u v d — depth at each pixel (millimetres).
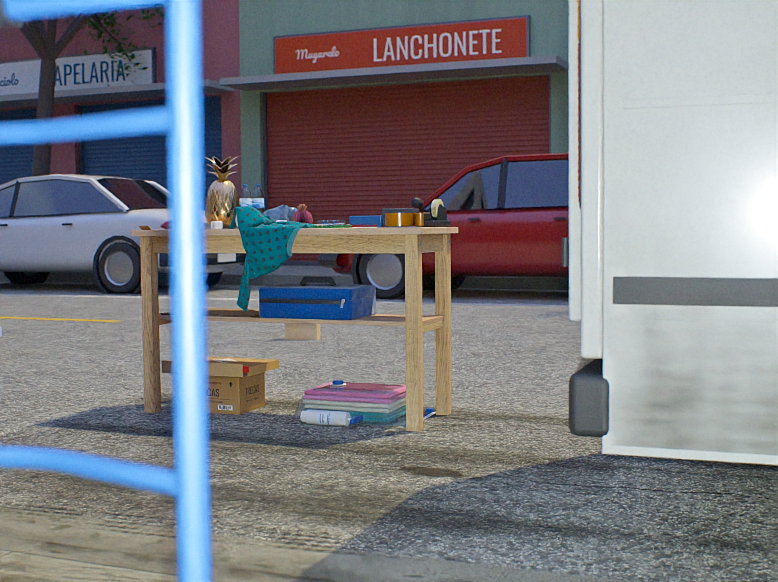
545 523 2604
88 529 2578
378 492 2926
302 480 3072
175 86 759
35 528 2587
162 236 4157
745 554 2332
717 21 1917
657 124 1969
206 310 4343
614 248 2013
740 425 1945
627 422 2024
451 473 3140
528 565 2282
